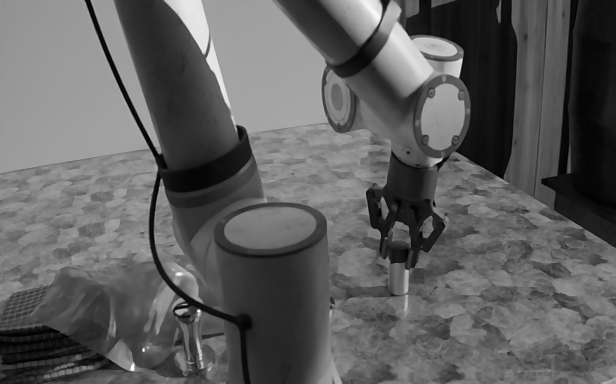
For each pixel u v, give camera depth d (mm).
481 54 2297
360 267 973
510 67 2345
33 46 1480
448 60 682
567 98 2519
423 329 801
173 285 564
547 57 2413
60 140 1583
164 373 734
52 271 1001
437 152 580
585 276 900
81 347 725
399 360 741
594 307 817
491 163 2481
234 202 620
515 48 2325
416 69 548
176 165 609
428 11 2162
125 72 1588
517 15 2280
